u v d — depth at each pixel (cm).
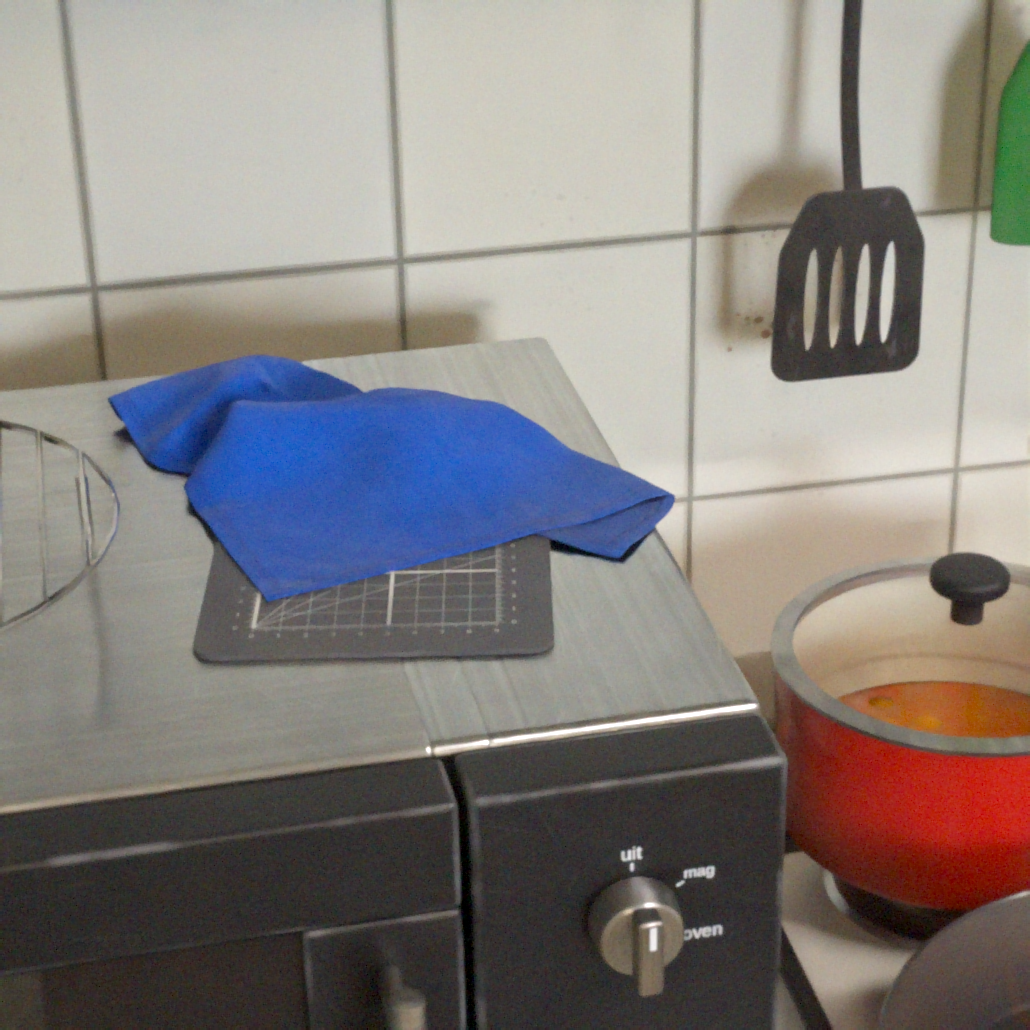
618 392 121.6
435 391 100.7
